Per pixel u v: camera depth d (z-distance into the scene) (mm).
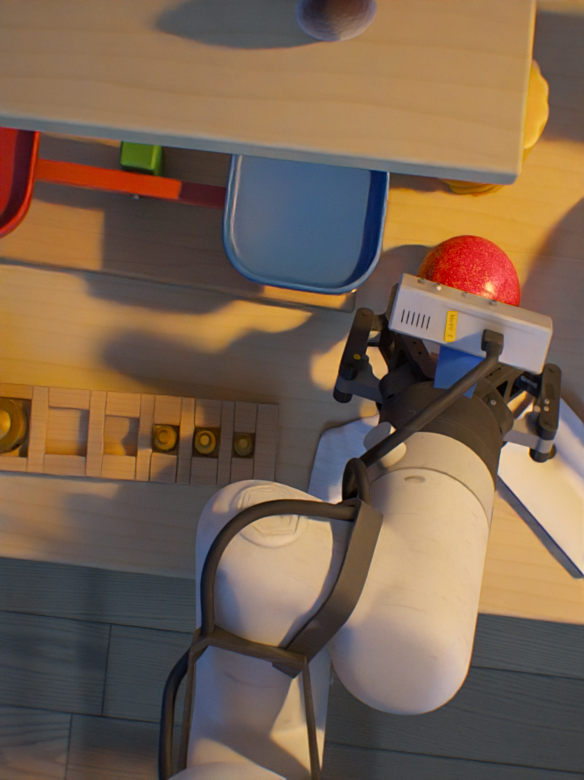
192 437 1086
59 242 1093
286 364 1105
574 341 1106
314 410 1102
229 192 1015
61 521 1096
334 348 1106
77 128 676
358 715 1878
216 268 1091
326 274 1021
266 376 1104
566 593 1093
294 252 1022
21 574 1890
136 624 1885
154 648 1883
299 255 1022
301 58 672
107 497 1098
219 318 1107
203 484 1084
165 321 1107
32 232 1093
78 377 1104
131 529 1096
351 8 636
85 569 1890
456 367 940
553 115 1118
